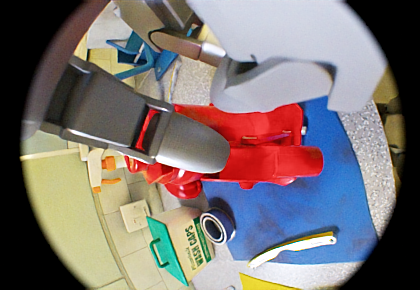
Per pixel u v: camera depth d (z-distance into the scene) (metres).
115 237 0.389
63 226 0.299
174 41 0.066
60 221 0.297
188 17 0.058
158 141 0.060
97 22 0.235
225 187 0.306
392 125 0.561
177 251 0.288
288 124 0.192
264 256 0.246
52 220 0.281
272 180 0.110
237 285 0.315
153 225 0.330
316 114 0.178
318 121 0.178
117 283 0.332
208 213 0.307
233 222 0.301
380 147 0.125
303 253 0.199
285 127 0.196
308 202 0.195
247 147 0.107
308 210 0.195
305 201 0.198
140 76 0.550
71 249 0.289
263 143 0.116
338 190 0.165
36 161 0.293
